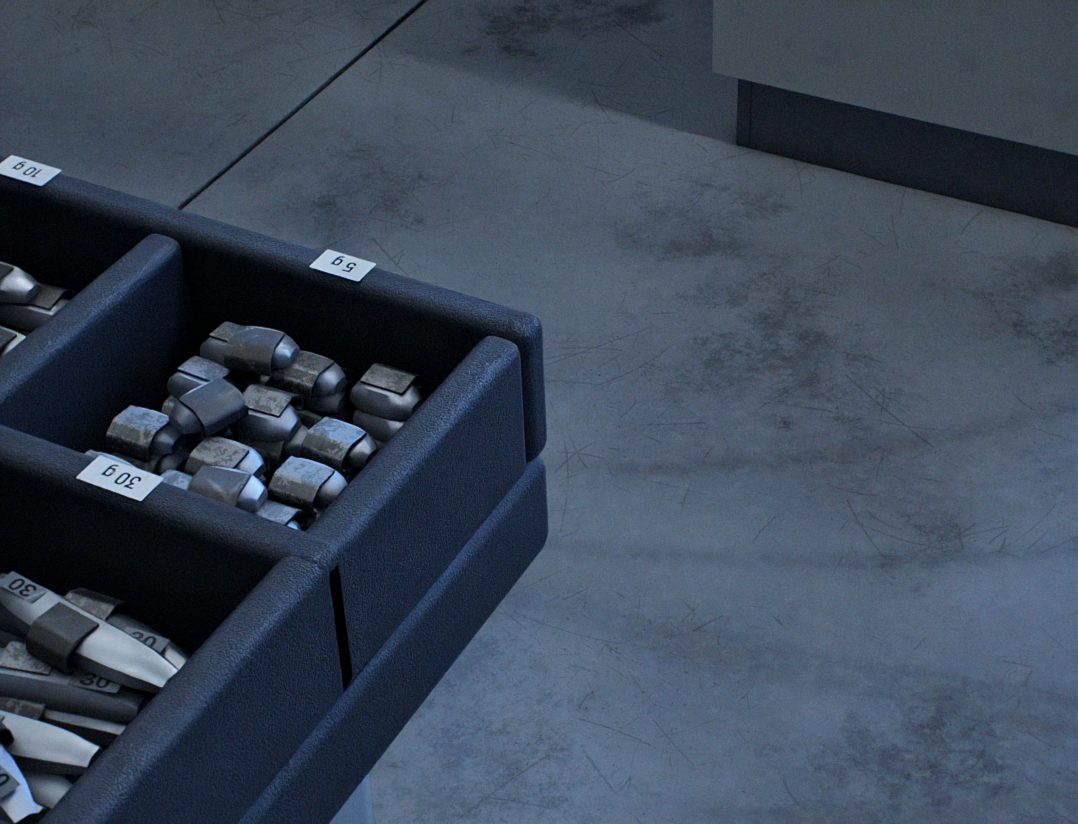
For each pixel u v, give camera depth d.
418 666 0.537
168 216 0.589
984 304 2.035
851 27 2.123
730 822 1.550
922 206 2.169
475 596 0.557
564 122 2.322
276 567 0.477
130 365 0.575
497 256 2.126
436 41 2.472
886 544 1.776
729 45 2.205
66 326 0.551
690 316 2.036
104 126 2.344
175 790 0.445
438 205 2.202
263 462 0.539
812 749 1.602
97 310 0.558
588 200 2.200
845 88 2.166
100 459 0.507
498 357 0.535
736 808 1.560
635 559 1.771
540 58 2.433
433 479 0.515
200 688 0.449
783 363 1.973
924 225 2.143
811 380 1.952
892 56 2.119
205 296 0.593
